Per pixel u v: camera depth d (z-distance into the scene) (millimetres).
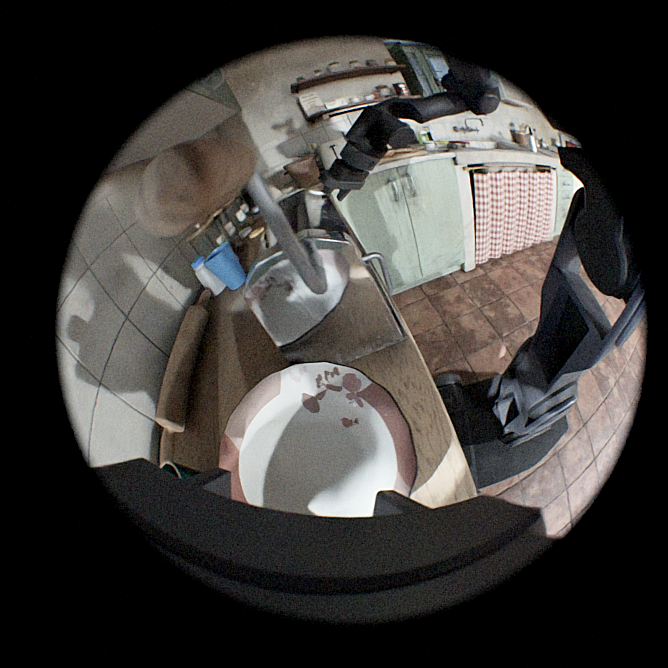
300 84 605
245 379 287
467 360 1084
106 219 172
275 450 196
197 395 304
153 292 346
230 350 338
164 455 200
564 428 521
